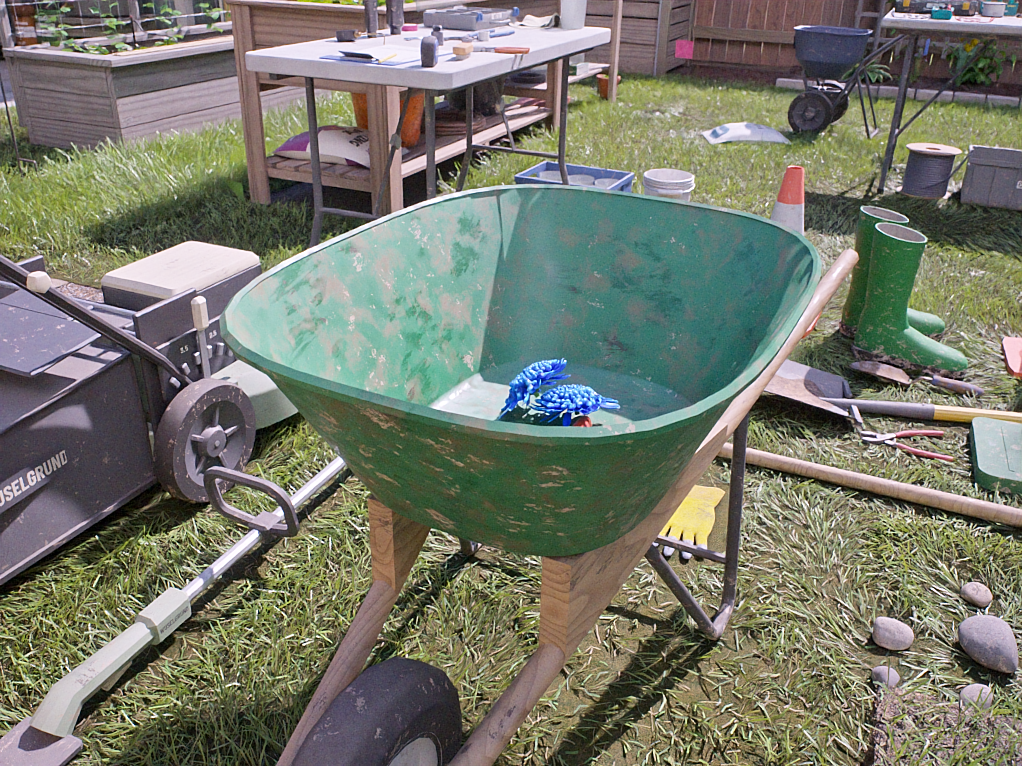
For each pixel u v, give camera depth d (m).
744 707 1.393
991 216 3.831
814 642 1.502
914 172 4.079
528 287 1.502
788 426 2.137
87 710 1.359
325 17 3.320
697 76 7.275
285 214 3.571
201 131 4.825
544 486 0.883
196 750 1.298
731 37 7.662
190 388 1.755
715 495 1.879
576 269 1.499
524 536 0.993
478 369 1.448
